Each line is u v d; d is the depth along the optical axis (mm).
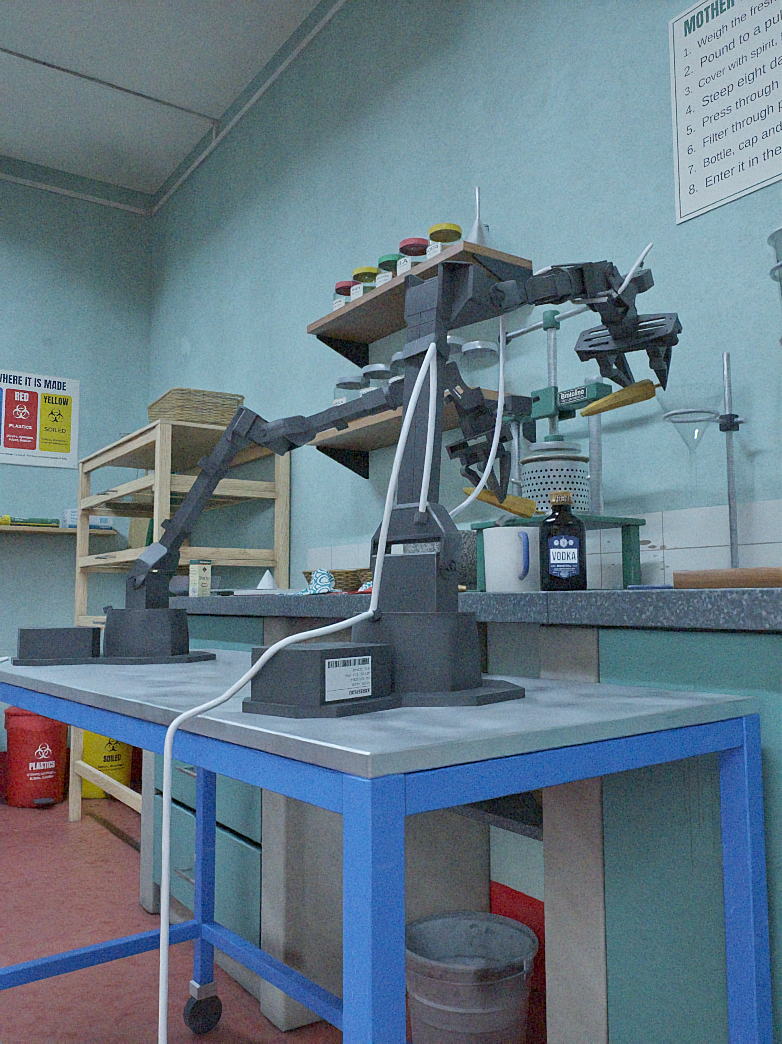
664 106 1627
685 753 741
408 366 907
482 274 905
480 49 2101
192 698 830
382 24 2486
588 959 1007
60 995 1766
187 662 1303
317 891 1672
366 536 2418
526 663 1861
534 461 1550
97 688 928
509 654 1907
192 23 2921
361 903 527
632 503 1643
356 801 536
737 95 1492
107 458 3026
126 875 2542
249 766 644
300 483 2760
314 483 2683
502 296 923
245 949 1493
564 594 1027
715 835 877
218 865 1884
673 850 917
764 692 840
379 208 2449
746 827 794
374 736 594
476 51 2114
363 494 2443
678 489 1558
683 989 898
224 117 3453
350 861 538
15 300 3759
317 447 2333
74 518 3703
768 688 837
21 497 3708
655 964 929
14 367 3734
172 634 1337
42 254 3840
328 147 2718
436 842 1840
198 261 3611
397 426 2075
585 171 1789
